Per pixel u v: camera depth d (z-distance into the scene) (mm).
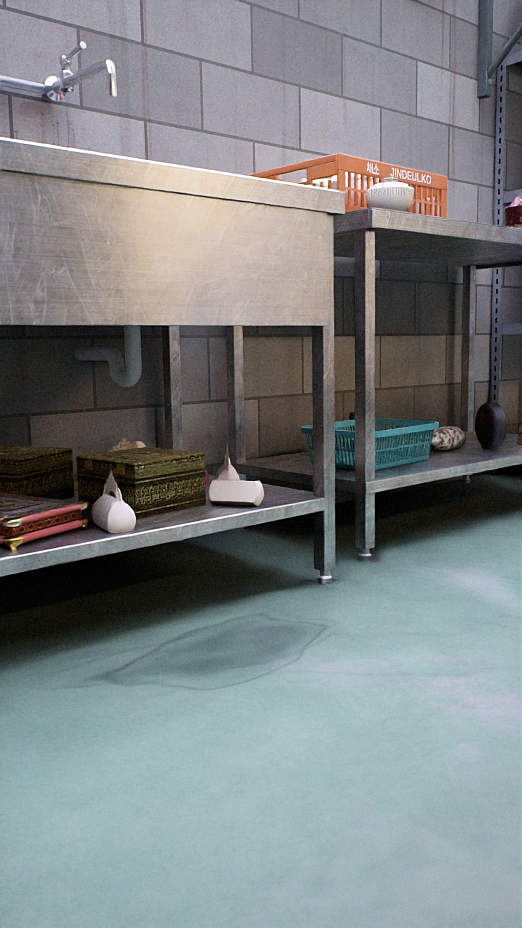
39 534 1531
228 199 1649
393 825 982
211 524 1726
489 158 3388
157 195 1545
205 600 1867
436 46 3105
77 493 2059
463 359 3302
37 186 1389
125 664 1497
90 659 1525
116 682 1417
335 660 1498
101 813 1019
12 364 2125
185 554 2284
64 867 914
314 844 948
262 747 1179
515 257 2978
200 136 2441
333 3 2741
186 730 1235
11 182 1359
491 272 3472
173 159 2387
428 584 1959
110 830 982
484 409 2749
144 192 1526
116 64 2240
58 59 2130
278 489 2064
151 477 1749
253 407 2675
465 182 3298
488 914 826
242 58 2516
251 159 2575
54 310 1430
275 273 1755
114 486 1633
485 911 831
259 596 1889
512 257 2976
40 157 1381
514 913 827
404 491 3194
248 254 1702
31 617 1770
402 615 1739
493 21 3321
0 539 1494
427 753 1153
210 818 1004
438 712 1280
